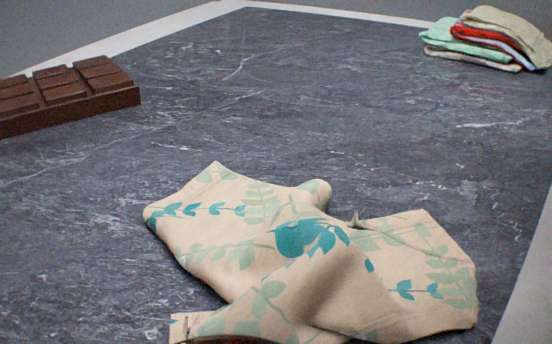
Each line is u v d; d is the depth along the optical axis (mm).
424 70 916
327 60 972
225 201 567
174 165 656
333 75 904
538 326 398
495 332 397
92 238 531
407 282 450
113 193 605
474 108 772
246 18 1261
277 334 370
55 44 1079
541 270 458
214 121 761
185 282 471
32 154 698
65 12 1080
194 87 880
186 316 401
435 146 673
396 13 1243
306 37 1104
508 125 719
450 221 533
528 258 474
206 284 468
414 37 1091
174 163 660
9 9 966
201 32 1171
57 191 612
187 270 475
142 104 828
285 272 381
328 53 1007
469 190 581
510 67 903
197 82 899
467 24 950
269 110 787
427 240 499
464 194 574
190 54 1035
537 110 762
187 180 624
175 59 1013
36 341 406
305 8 1335
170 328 408
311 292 384
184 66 975
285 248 433
